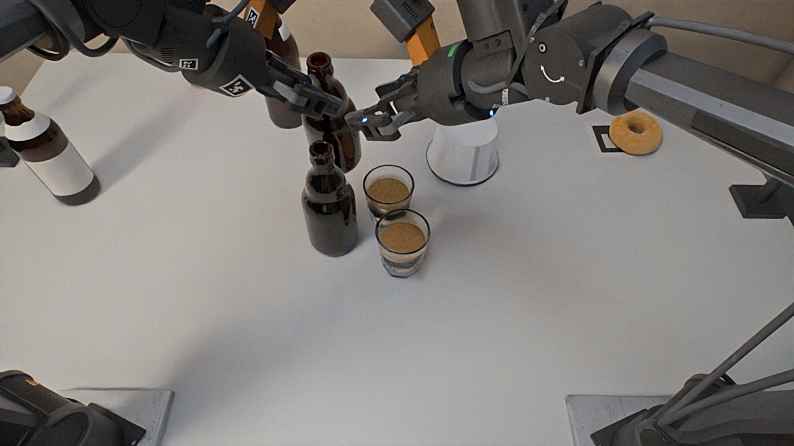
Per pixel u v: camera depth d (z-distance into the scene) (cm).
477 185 79.4
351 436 56.9
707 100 28.3
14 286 67.7
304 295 67.4
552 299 67.5
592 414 57.5
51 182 70.9
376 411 58.5
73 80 93.1
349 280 68.8
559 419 58.3
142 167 80.7
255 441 56.5
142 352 62.5
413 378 60.9
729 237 74.0
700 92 28.6
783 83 116.9
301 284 68.4
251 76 47.3
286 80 50.0
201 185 78.6
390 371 61.4
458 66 43.6
